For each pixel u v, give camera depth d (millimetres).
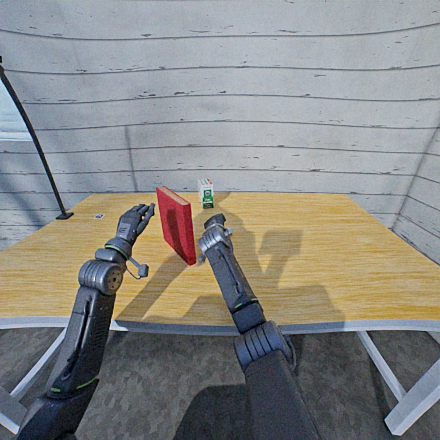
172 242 710
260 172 1263
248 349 341
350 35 927
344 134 1137
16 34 974
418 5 890
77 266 632
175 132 1167
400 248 709
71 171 1284
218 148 1205
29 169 1284
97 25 937
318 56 968
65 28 949
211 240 540
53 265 633
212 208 1023
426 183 1149
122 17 921
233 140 1182
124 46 970
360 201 1324
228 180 1292
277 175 1267
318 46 949
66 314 473
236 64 1000
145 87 1057
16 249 711
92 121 1140
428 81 1004
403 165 1202
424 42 940
